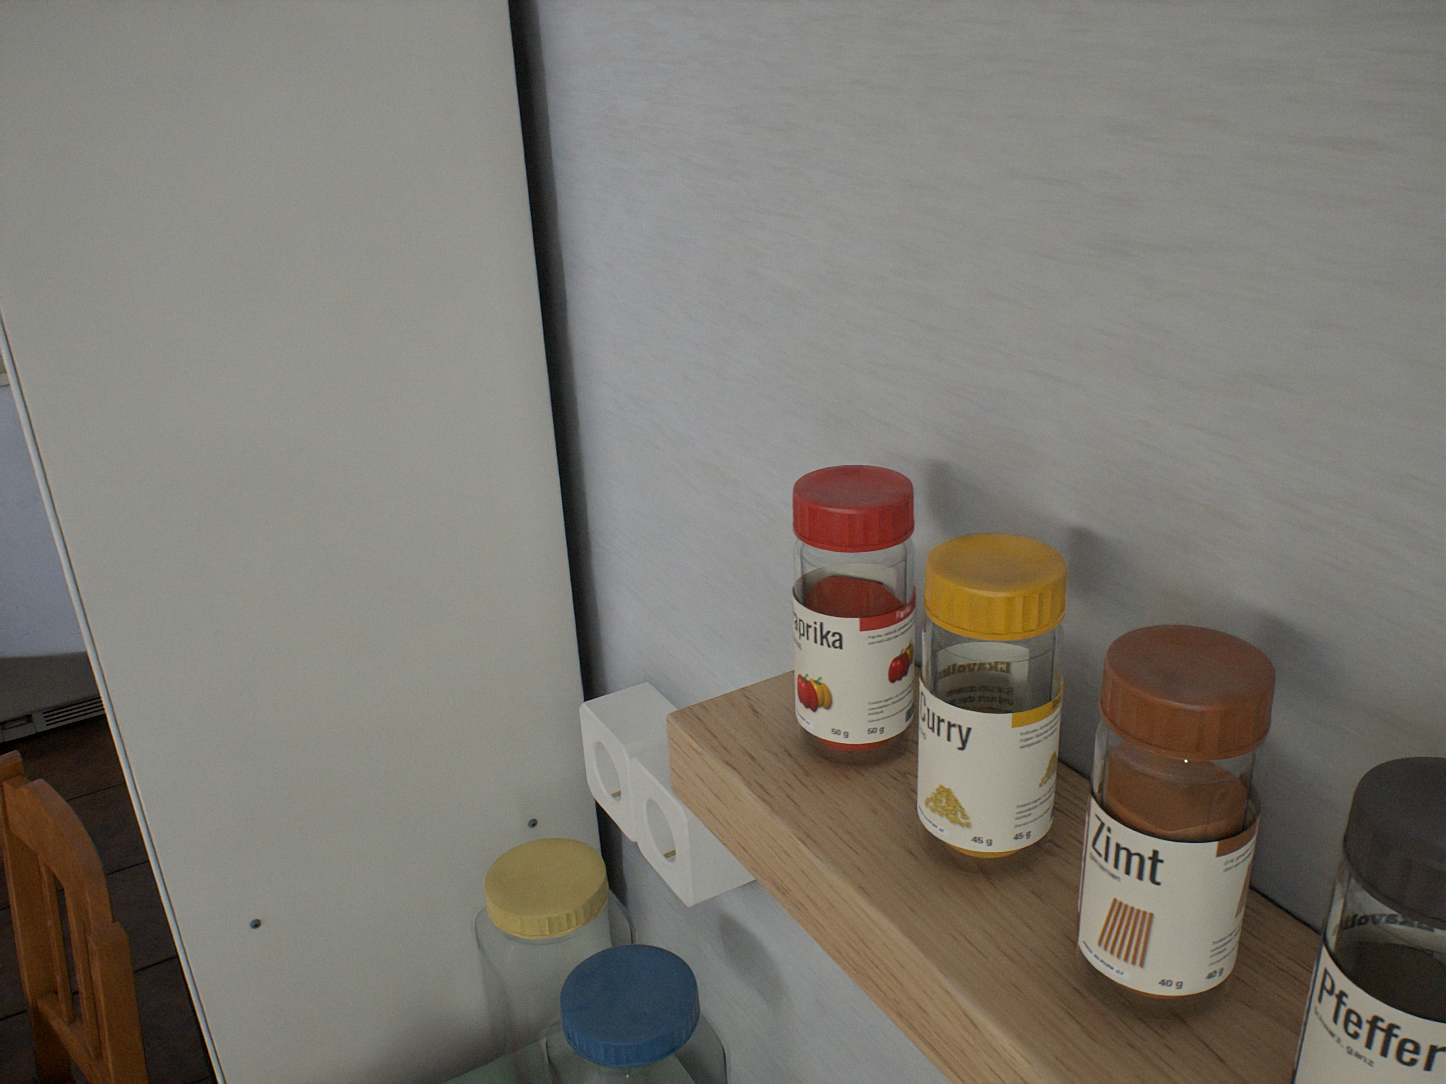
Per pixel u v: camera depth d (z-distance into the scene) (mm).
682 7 587
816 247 541
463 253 745
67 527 687
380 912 874
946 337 480
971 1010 371
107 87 625
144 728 746
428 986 916
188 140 652
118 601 714
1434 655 335
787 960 755
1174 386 390
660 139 637
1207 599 400
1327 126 323
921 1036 401
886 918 406
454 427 779
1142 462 409
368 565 782
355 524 769
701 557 719
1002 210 436
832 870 429
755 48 543
